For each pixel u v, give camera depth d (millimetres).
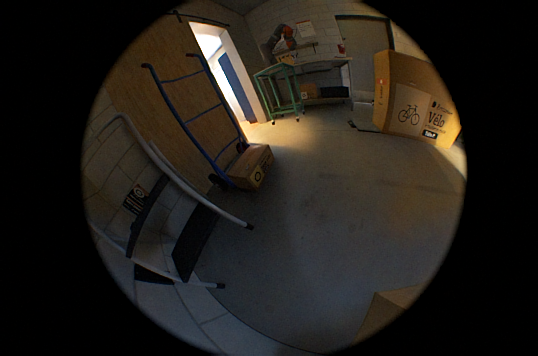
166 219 457
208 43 653
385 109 411
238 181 613
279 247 360
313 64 807
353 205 363
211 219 308
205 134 737
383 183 341
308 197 490
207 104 677
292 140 948
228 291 220
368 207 318
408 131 334
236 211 575
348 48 549
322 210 415
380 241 191
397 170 322
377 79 329
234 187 708
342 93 1059
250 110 1830
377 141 542
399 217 190
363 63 644
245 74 1072
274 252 349
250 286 242
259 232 439
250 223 490
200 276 277
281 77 1141
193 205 711
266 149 681
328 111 1306
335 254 258
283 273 269
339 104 1504
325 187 492
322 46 720
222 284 240
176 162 535
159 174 438
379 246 180
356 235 270
